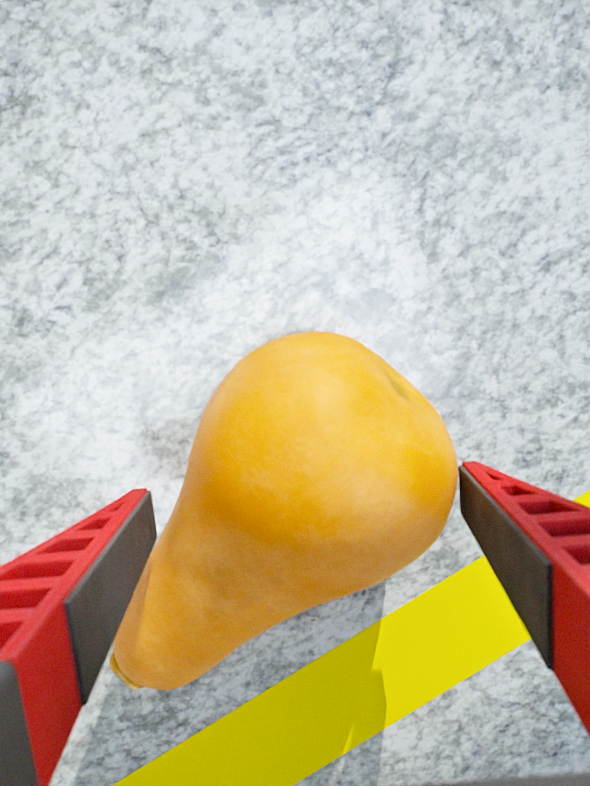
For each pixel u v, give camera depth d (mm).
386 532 139
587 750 216
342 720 211
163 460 201
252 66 191
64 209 192
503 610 210
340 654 209
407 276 199
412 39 192
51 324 195
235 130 192
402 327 200
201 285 196
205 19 189
